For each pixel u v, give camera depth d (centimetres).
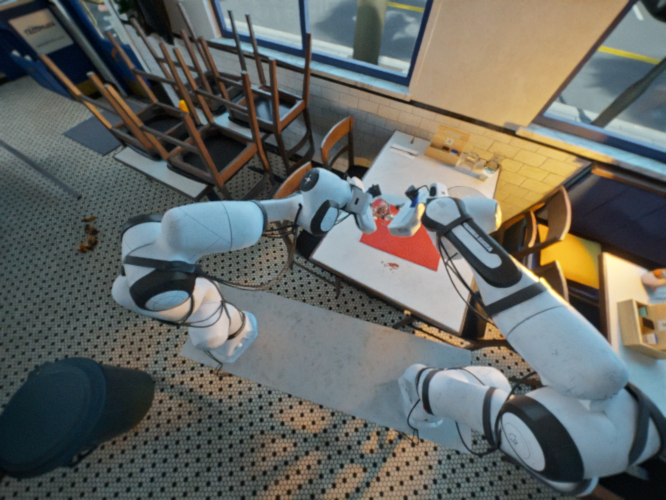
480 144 138.4
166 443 126.9
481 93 118.7
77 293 168.6
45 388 98.3
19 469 85.8
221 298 74.7
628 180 109.6
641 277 99.3
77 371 102.8
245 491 117.8
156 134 103.9
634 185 109.9
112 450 124.8
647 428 28.3
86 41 248.9
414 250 105.4
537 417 30.5
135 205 210.4
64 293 168.4
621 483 87.7
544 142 121.6
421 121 145.1
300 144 163.0
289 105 157.3
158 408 134.8
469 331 116.2
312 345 98.6
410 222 65.8
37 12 226.4
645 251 132.7
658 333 81.6
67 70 262.8
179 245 40.3
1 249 185.9
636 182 108.7
